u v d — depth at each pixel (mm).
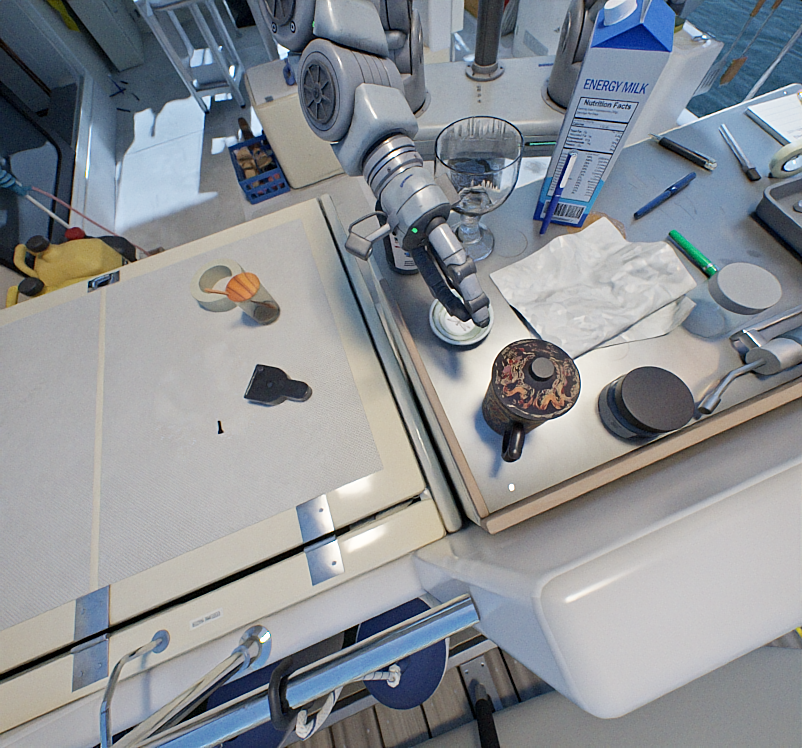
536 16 1931
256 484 609
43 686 516
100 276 855
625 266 449
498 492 384
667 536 188
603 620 172
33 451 680
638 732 612
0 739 458
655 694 162
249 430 653
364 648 282
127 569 572
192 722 275
